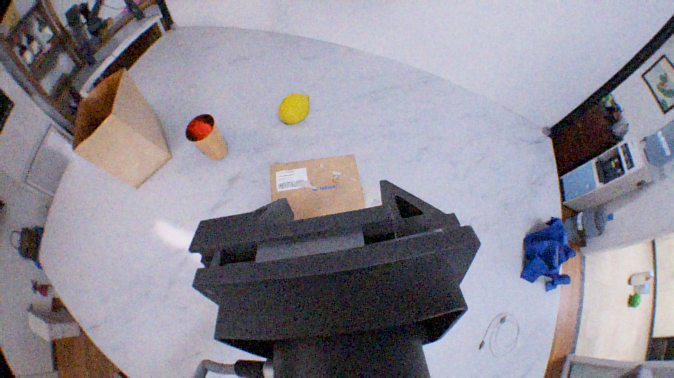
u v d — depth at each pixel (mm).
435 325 92
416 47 665
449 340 435
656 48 216
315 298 61
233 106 566
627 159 1037
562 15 369
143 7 788
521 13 430
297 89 620
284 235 76
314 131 576
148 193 430
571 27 383
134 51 933
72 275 263
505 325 463
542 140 745
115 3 652
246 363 69
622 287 1546
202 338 345
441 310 55
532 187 641
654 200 874
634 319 1400
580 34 383
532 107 705
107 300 294
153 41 1067
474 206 574
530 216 597
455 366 411
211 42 660
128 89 314
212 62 620
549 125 739
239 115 558
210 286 63
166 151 451
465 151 637
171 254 396
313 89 629
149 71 569
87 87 538
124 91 295
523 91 663
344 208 510
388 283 63
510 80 647
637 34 250
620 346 1235
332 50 712
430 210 111
